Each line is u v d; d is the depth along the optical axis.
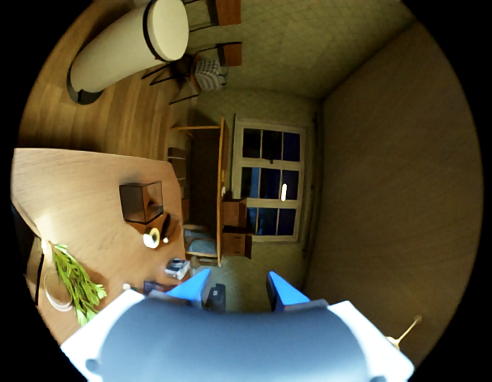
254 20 0.724
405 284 0.492
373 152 1.076
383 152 0.933
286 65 1.365
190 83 1.779
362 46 0.640
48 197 0.052
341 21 0.477
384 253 0.843
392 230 0.798
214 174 2.186
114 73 0.308
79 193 0.120
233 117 2.090
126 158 0.242
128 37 0.187
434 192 0.374
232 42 1.034
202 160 2.157
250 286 2.430
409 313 0.311
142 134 1.053
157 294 0.054
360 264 1.144
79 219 0.117
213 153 2.149
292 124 2.167
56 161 0.065
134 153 0.983
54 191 0.065
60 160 0.073
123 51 0.228
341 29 0.570
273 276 0.101
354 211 1.395
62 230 0.076
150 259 0.335
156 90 1.092
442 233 0.258
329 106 1.857
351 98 1.293
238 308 2.502
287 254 2.364
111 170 0.199
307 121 2.113
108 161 0.188
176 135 1.770
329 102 1.837
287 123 2.153
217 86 1.275
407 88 0.447
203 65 1.015
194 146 2.128
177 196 0.540
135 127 0.932
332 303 1.441
